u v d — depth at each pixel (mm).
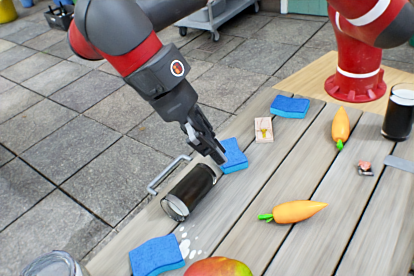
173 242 640
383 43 805
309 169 765
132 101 2171
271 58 2323
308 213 630
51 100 2373
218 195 749
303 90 1205
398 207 652
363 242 607
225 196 743
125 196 1518
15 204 1594
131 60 464
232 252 633
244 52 2462
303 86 1225
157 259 617
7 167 1832
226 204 725
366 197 681
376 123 850
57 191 1617
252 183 760
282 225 662
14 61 3077
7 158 1898
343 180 725
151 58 471
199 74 2311
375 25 747
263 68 2232
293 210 635
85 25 446
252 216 690
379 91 1111
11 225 1492
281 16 2886
